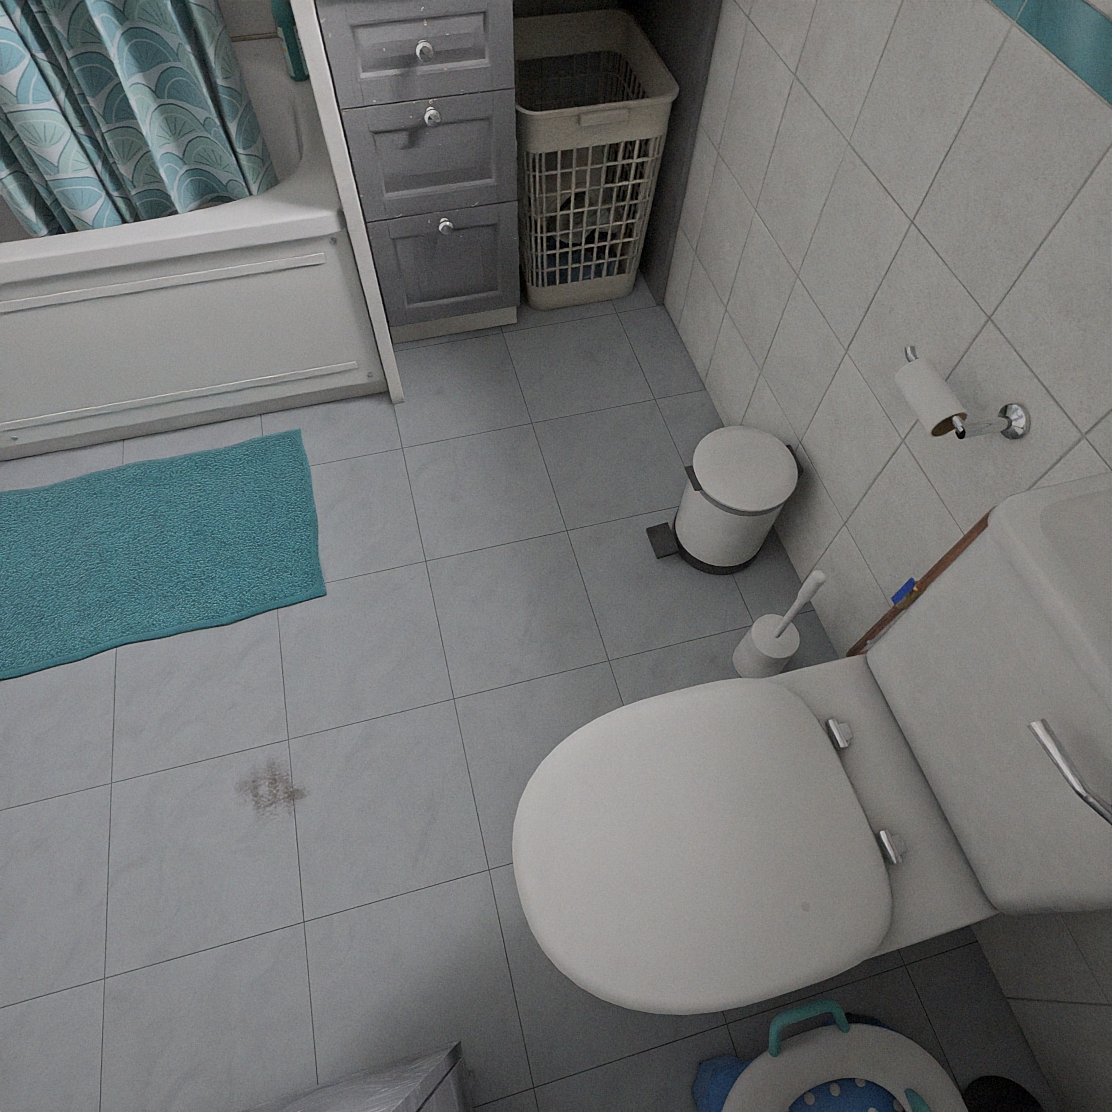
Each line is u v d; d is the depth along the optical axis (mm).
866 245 1143
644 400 1861
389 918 1255
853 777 987
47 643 1487
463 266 1734
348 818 1336
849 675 1060
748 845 893
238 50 1657
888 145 1049
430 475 1729
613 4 1826
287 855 1303
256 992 1197
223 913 1254
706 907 858
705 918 852
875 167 1085
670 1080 1148
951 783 924
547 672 1486
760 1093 985
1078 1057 1072
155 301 1442
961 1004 1207
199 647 1499
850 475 1323
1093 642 663
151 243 1325
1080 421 842
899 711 1004
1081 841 732
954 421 927
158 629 1507
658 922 849
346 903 1266
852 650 1294
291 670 1478
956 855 939
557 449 1776
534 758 1398
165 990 1196
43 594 1547
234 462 1726
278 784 1364
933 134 963
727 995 818
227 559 1598
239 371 1644
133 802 1343
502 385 1877
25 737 1400
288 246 1415
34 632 1503
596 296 2015
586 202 1736
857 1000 1207
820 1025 1188
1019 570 724
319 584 1566
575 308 2026
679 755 948
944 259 991
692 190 1705
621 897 862
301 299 1525
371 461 1747
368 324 1625
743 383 1663
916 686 951
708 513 1440
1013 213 870
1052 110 794
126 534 1625
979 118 888
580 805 914
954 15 891
